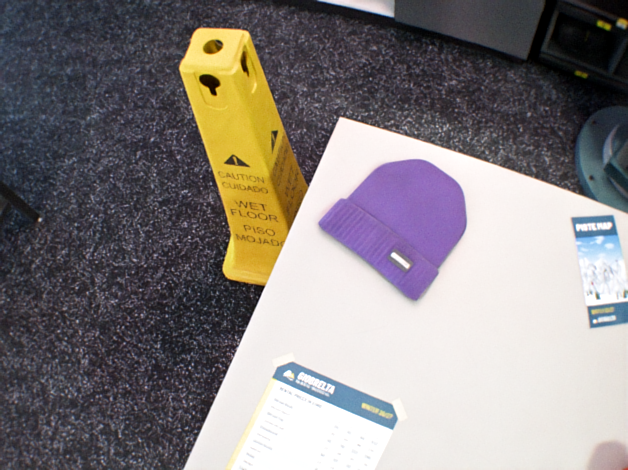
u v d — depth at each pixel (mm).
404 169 919
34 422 1567
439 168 914
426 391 782
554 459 701
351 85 1929
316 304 863
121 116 2017
